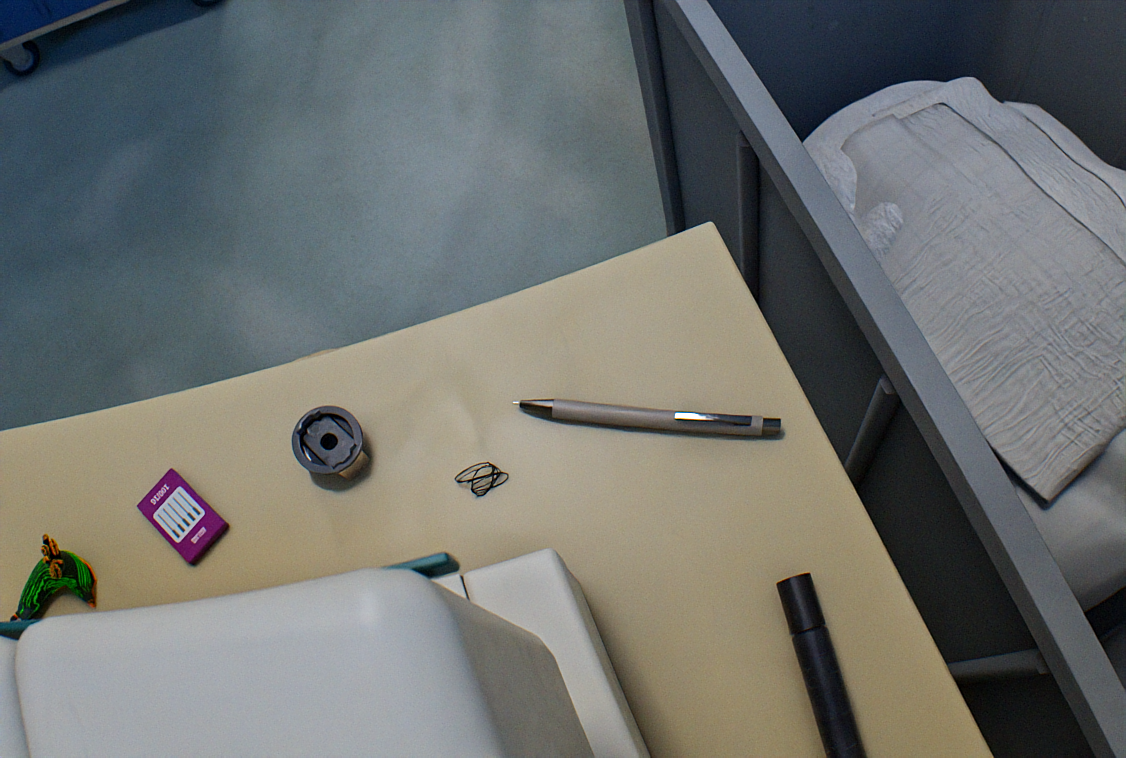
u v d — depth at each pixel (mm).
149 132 1641
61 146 1640
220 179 1534
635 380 429
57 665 103
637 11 805
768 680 305
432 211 1438
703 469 389
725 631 326
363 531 380
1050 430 594
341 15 1816
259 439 420
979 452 350
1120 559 545
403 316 1299
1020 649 339
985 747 255
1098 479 575
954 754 256
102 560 364
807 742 278
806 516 362
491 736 105
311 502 393
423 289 1331
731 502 374
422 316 1296
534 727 132
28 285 1388
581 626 280
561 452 404
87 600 340
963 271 704
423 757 96
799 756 273
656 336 446
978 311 678
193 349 1279
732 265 470
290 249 1409
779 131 507
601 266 481
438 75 1659
